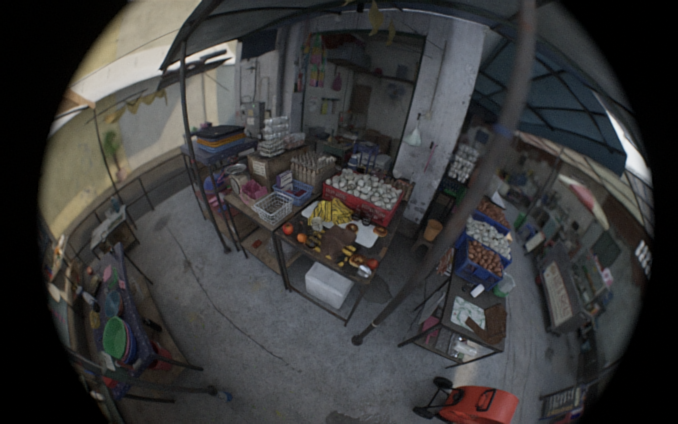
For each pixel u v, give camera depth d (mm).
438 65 1201
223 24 543
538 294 1860
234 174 1199
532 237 2642
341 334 1455
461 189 2091
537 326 1370
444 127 1585
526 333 1332
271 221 1144
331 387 1055
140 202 2185
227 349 1102
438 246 492
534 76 871
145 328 659
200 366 873
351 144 2782
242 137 1406
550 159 3923
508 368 1018
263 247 1729
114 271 523
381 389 1065
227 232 1956
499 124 247
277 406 834
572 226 2266
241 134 1384
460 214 405
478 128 7709
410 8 786
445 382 949
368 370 1205
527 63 117
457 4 387
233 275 1704
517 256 2634
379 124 3812
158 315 883
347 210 1333
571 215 2520
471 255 1101
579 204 2141
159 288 1248
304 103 2295
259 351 1183
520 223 3238
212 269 1684
